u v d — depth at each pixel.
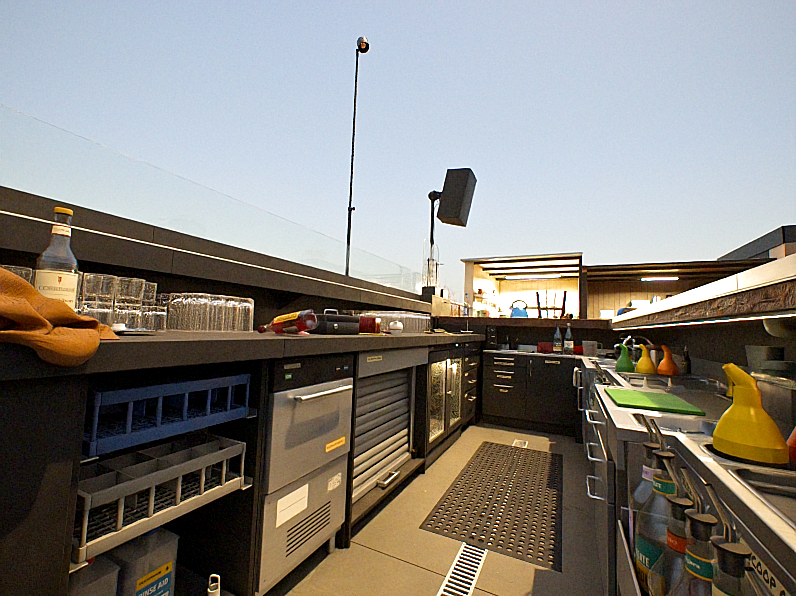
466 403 3.200
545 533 1.647
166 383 0.942
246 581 1.049
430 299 4.016
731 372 0.638
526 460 2.584
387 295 3.023
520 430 3.362
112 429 0.857
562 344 3.481
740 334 1.521
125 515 0.860
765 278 0.635
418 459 2.262
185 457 1.002
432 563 1.414
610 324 3.045
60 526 0.644
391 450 2.075
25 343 0.551
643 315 1.692
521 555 1.478
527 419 3.341
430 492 2.025
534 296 10.025
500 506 1.883
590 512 1.865
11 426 0.587
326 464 1.370
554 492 2.083
